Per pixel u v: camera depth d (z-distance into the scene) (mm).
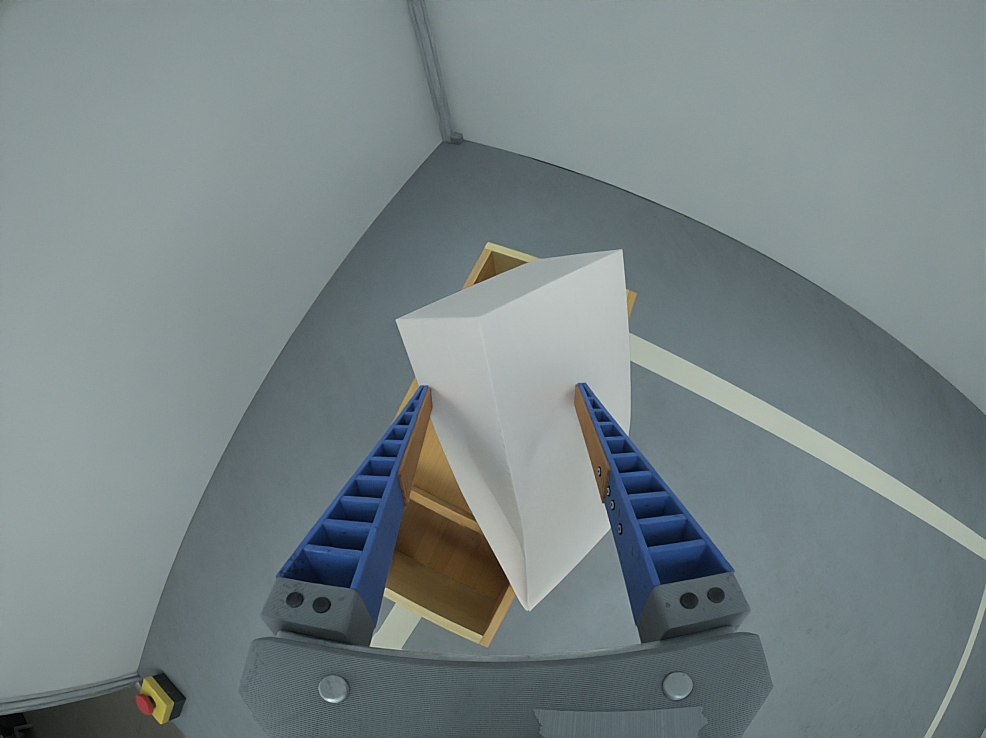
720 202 539
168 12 188
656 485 114
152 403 387
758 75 325
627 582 96
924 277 358
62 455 267
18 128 121
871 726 252
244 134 357
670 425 497
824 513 420
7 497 191
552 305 162
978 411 401
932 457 403
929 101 185
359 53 431
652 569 82
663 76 405
